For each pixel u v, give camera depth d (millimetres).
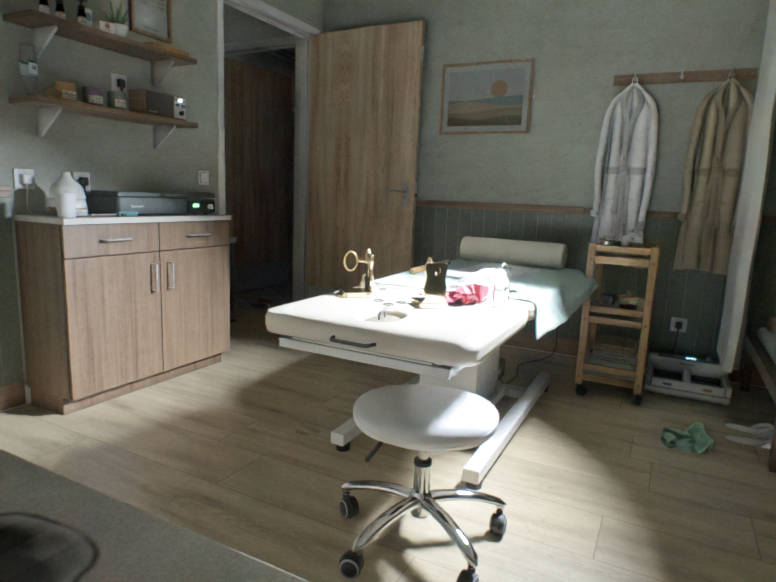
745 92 2908
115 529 188
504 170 3634
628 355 2879
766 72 2542
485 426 1415
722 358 2776
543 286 2421
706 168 3053
